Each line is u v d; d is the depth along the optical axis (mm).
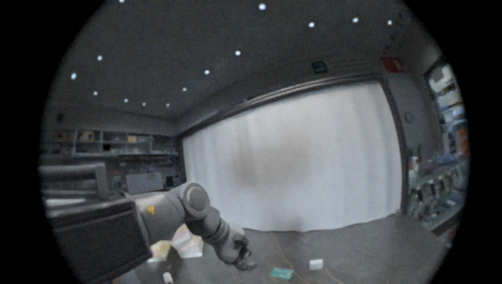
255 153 812
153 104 3287
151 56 1547
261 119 793
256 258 500
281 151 751
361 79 470
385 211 441
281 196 744
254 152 815
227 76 3118
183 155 1128
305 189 678
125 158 2718
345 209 569
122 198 76
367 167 520
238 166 880
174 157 4776
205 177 1014
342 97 573
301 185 685
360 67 1886
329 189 614
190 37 1526
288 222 727
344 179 580
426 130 1059
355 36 1438
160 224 104
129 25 585
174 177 4463
